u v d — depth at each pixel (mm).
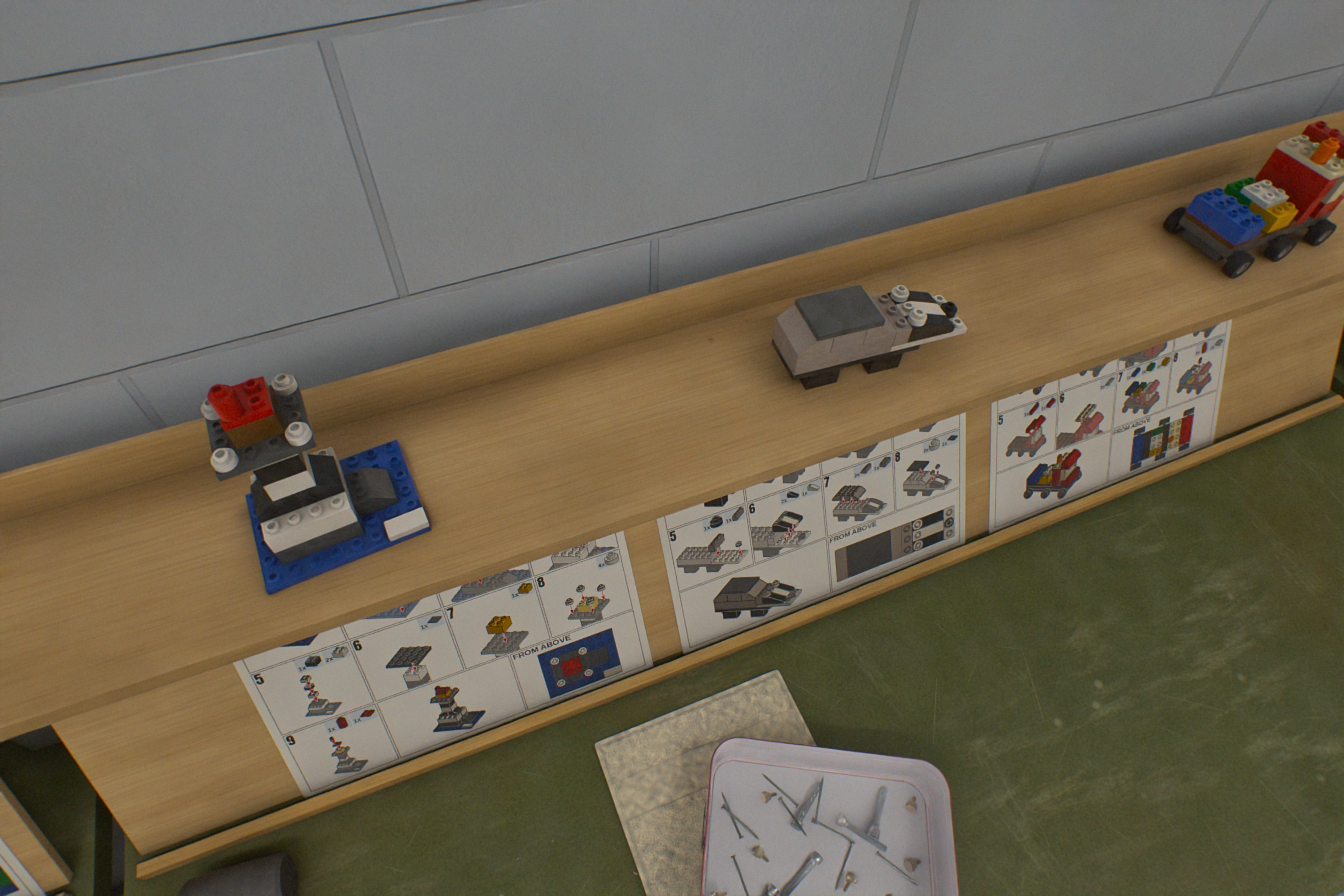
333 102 518
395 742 882
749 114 654
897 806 866
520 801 872
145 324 584
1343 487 1141
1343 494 1134
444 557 613
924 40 664
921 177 790
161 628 573
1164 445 1150
